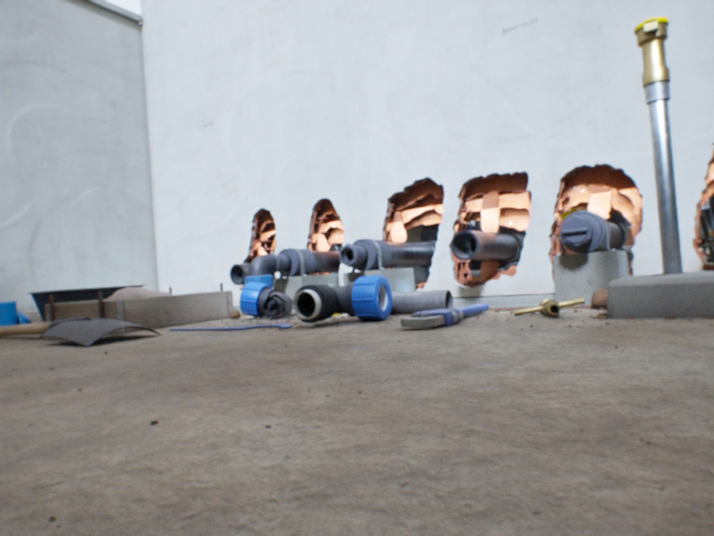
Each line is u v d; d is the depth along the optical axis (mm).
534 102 1807
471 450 307
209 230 2880
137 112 3148
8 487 301
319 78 2378
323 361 680
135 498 272
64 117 2769
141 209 3124
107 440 385
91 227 2853
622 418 345
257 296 1578
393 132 2152
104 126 2960
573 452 291
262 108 2604
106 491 284
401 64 2119
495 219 1978
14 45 2581
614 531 203
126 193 3048
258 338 1027
